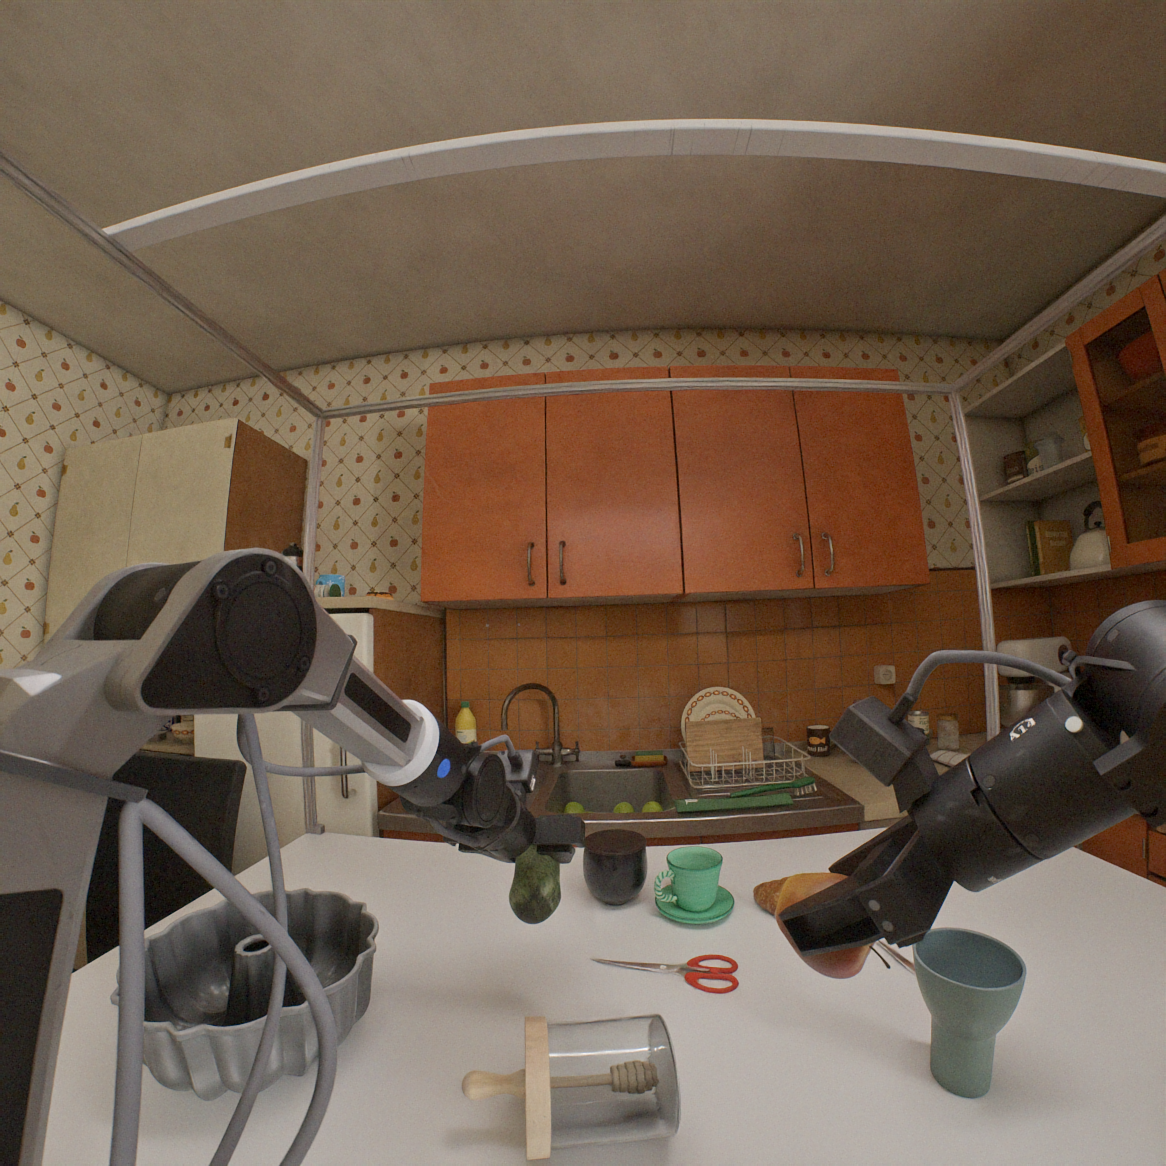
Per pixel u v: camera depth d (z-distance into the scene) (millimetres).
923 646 1649
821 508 1415
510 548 1463
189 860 134
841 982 473
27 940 94
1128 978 384
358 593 1822
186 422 1986
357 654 1192
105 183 951
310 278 1436
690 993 486
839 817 1041
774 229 1317
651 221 1308
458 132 996
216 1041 302
